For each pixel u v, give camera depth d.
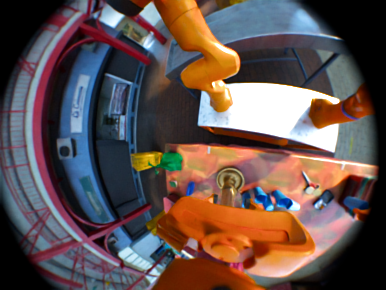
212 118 0.532
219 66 0.150
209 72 0.179
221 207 0.095
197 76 0.205
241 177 0.372
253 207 0.086
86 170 1.750
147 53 2.708
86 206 1.474
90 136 1.780
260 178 0.324
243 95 0.368
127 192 3.519
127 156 3.557
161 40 1.649
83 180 1.584
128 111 3.169
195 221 0.077
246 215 0.066
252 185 0.354
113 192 2.813
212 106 0.494
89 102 1.509
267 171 0.298
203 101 0.552
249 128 0.389
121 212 3.011
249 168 0.365
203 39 0.086
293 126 0.207
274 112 0.271
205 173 0.550
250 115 0.371
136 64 2.607
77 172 1.405
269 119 0.301
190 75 0.208
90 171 1.902
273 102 0.260
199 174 0.582
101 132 3.673
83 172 1.630
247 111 0.378
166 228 0.072
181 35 0.080
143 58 2.130
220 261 1.052
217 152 0.481
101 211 2.015
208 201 0.126
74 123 1.191
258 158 0.330
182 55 0.606
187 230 0.062
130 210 3.539
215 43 0.094
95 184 2.042
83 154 1.653
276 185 0.260
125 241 2.618
